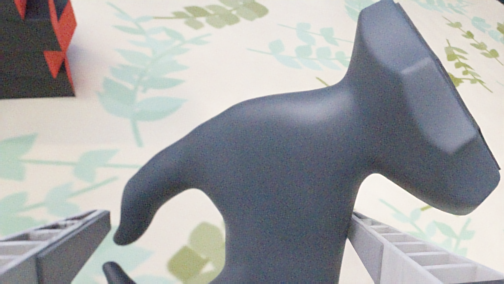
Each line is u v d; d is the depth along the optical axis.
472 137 0.109
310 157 0.118
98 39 0.320
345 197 0.129
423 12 0.601
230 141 0.115
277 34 0.420
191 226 0.252
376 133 0.116
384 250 0.116
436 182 0.116
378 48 0.108
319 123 0.116
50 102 0.269
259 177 0.118
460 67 0.533
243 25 0.407
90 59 0.305
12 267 0.074
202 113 0.313
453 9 0.655
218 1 0.417
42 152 0.245
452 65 0.527
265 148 0.115
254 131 0.114
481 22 0.666
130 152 0.268
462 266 0.100
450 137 0.108
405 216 0.326
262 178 0.119
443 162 0.111
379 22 0.111
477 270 0.101
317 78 0.398
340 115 0.117
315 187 0.122
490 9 0.724
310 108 0.116
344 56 0.442
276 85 0.368
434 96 0.105
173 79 0.324
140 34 0.342
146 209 0.125
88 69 0.298
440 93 0.105
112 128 0.274
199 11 0.394
